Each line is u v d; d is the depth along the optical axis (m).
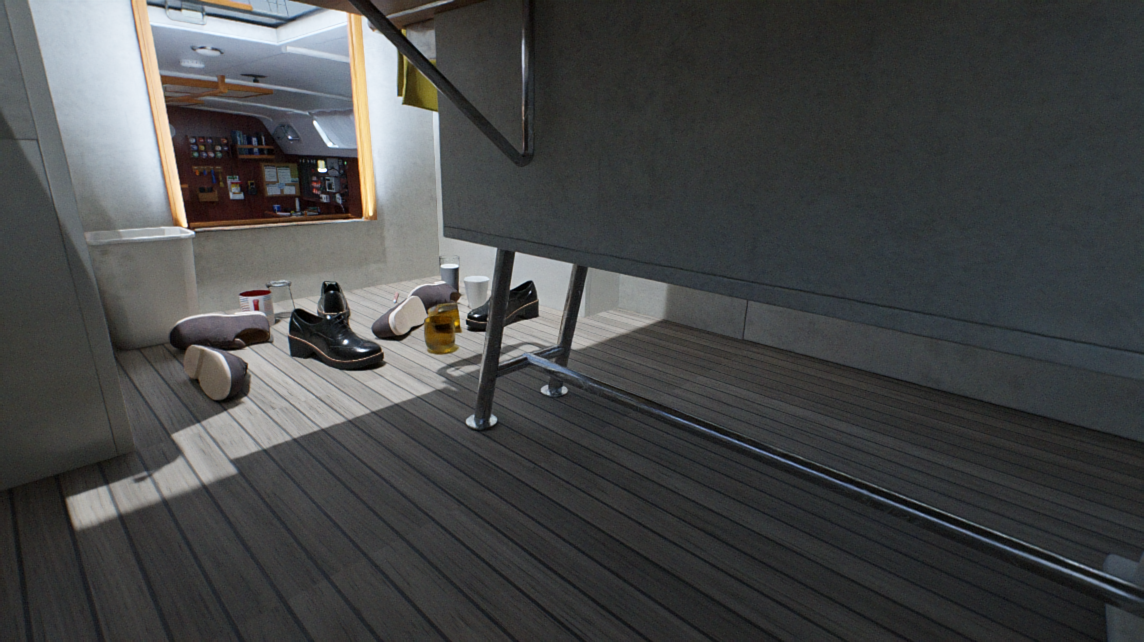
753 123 0.513
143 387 1.133
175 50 2.522
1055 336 0.395
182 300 1.386
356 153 5.474
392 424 1.011
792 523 0.767
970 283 0.423
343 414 1.044
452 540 0.714
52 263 0.775
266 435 0.959
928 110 0.419
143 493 0.791
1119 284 0.366
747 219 0.536
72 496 0.779
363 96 1.836
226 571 0.650
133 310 1.315
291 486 0.817
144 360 1.274
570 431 1.005
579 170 0.672
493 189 0.792
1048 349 0.398
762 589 0.647
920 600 0.638
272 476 0.841
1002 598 0.645
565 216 0.704
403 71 1.010
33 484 0.804
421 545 0.703
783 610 0.618
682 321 1.674
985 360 1.164
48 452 0.817
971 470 0.915
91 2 1.313
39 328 0.780
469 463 0.892
